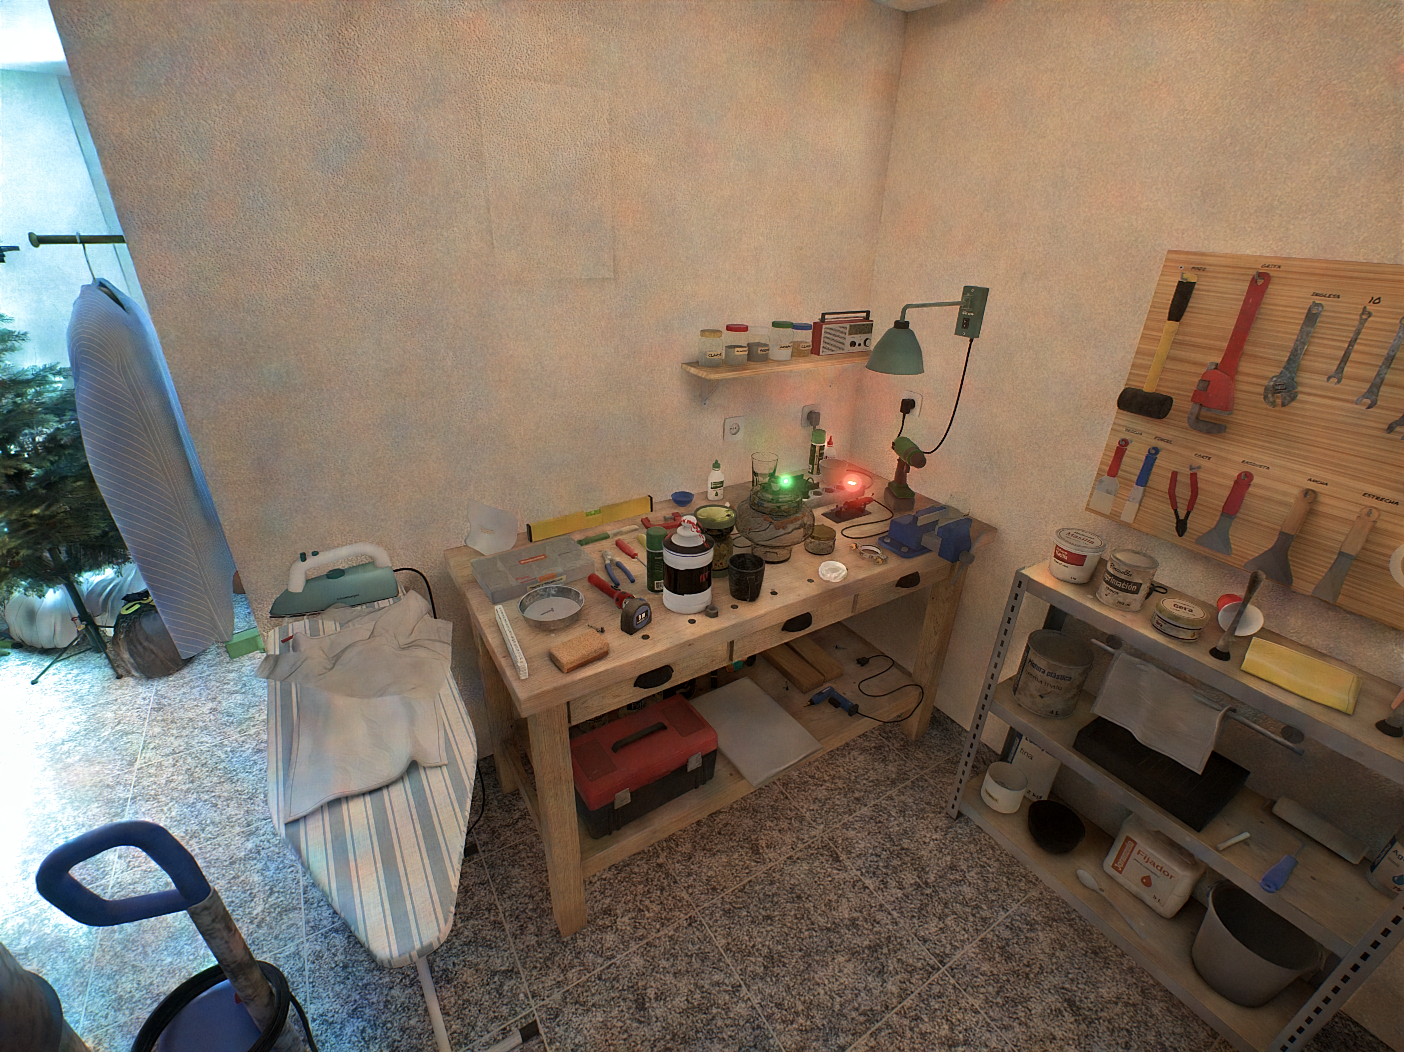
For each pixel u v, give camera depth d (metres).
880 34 1.820
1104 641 1.752
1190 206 1.372
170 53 1.085
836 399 2.308
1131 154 1.445
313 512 1.506
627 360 1.796
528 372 1.656
